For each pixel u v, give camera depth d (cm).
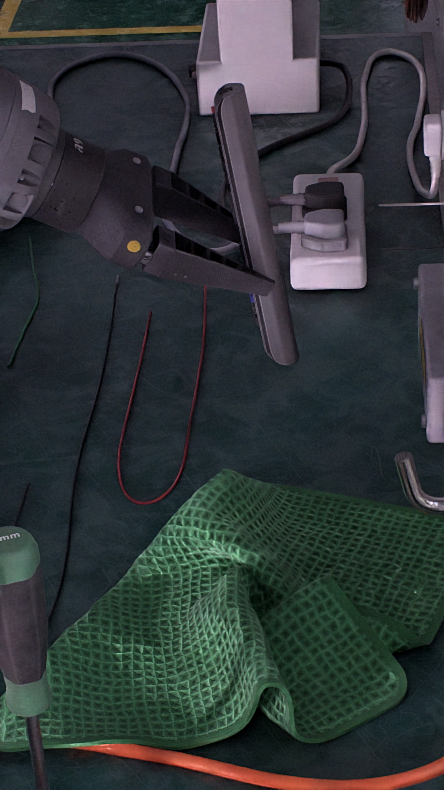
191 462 126.4
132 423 131.2
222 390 134.3
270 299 122.2
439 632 109.3
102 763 101.3
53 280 150.6
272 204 150.6
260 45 173.6
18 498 123.9
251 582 110.4
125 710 104.5
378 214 157.7
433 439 103.3
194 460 126.6
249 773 98.9
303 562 114.7
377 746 101.2
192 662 106.8
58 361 139.3
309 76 175.1
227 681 104.2
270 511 118.1
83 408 133.3
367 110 175.8
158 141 173.6
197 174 166.7
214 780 99.7
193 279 119.2
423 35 193.4
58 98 184.1
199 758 100.1
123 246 115.9
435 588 112.5
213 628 107.0
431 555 115.4
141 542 118.8
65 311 146.0
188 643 108.1
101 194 116.3
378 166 166.1
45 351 140.7
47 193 115.4
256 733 102.7
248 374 136.1
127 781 100.0
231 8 171.8
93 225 116.7
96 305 146.5
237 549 110.8
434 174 153.9
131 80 187.1
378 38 193.4
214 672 105.4
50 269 152.3
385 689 104.6
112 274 150.9
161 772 100.4
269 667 100.7
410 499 76.5
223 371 136.6
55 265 152.9
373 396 132.5
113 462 127.0
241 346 139.7
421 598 111.7
